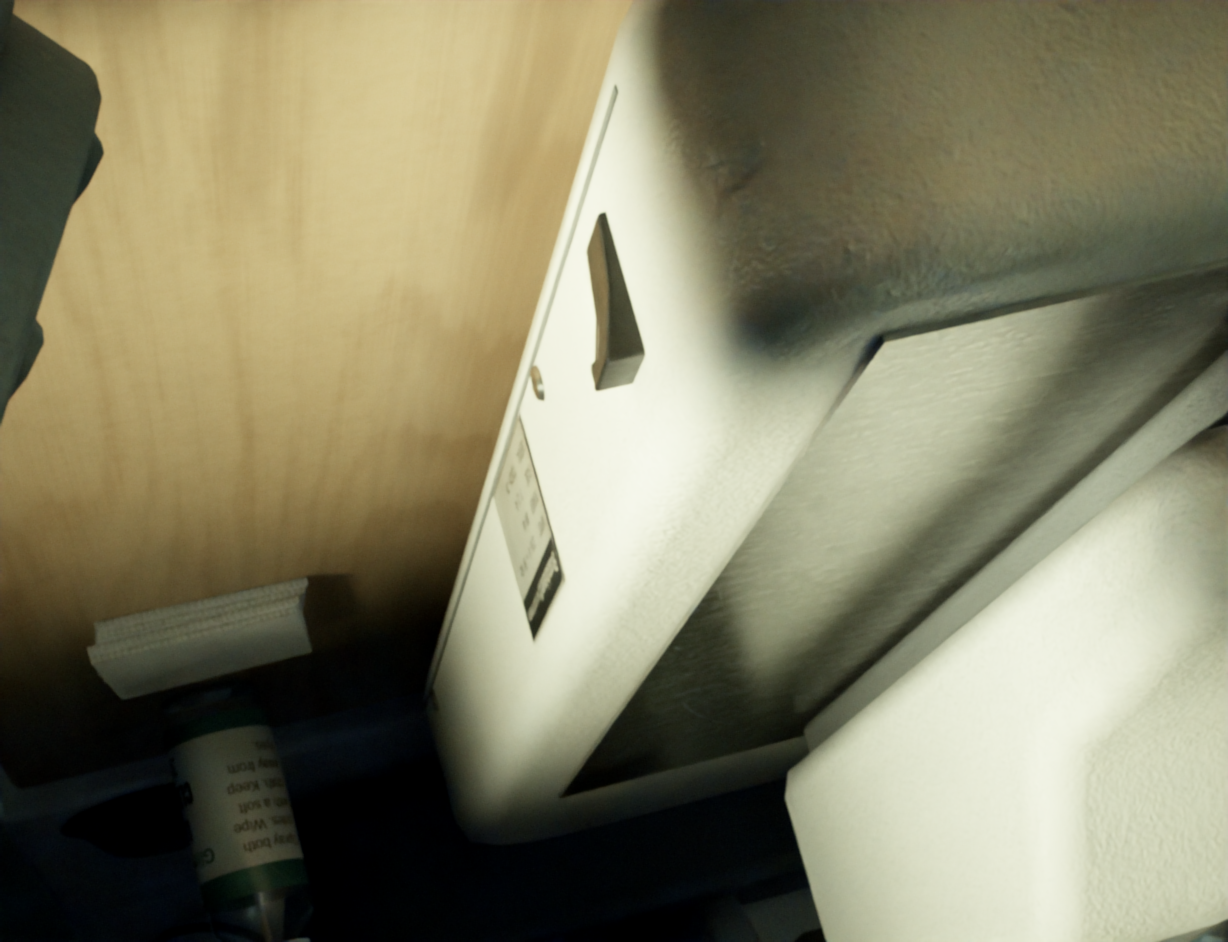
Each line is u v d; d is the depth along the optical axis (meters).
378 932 0.897
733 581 0.407
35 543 0.503
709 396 0.305
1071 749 0.395
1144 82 0.281
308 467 0.503
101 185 0.344
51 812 0.806
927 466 0.363
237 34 0.311
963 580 0.469
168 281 0.384
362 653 0.696
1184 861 0.417
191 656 0.604
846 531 0.393
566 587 0.420
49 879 0.941
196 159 0.344
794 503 0.362
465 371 0.469
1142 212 0.280
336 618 0.644
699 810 0.921
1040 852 0.413
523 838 0.690
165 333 0.406
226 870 0.668
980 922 0.449
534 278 0.429
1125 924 0.420
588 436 0.371
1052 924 0.418
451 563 0.619
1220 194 0.282
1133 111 0.280
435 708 0.648
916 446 0.348
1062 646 0.376
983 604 0.452
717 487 0.343
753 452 0.329
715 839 0.920
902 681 0.466
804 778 0.549
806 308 0.281
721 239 0.286
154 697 0.677
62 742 0.701
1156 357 0.336
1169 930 0.428
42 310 0.382
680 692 0.506
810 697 0.567
